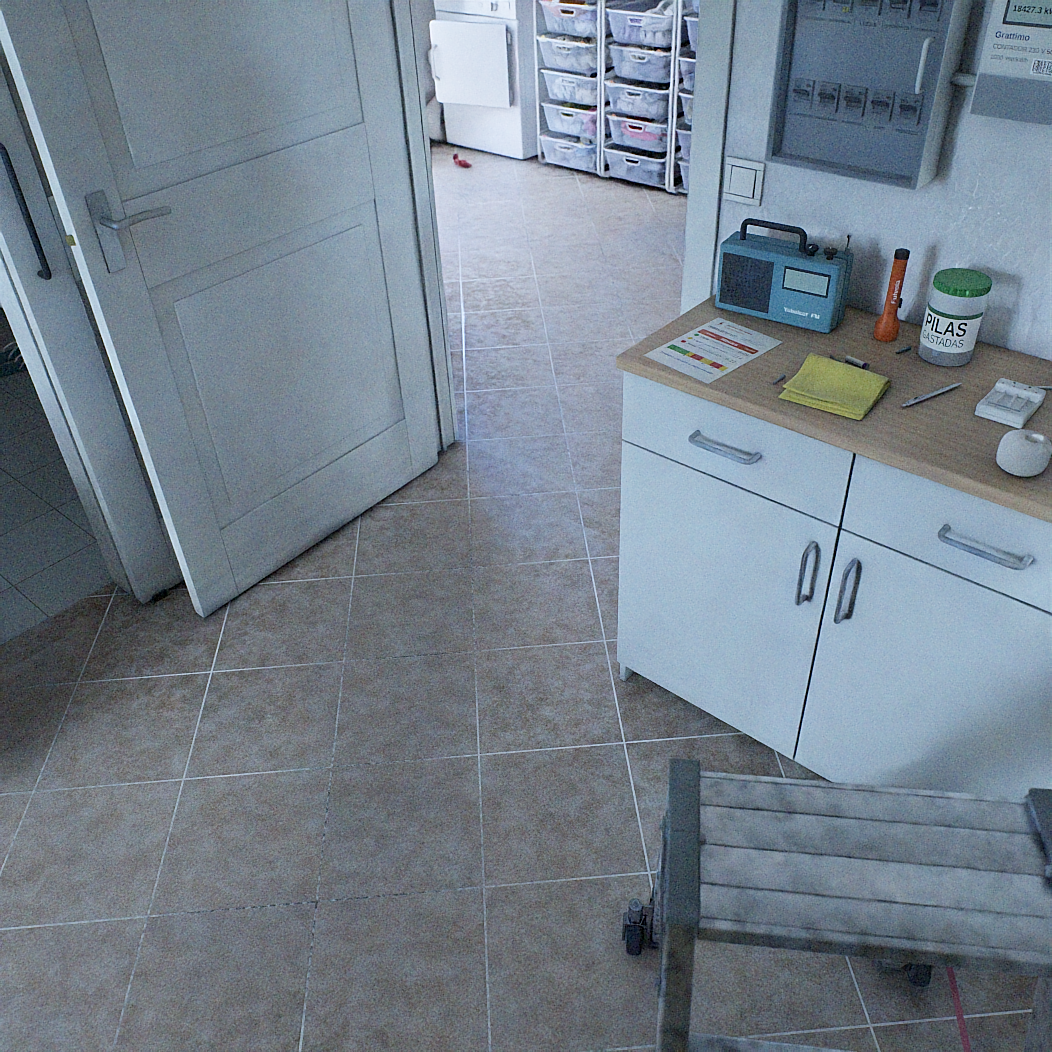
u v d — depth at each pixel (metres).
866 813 1.056
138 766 2.100
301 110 2.143
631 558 1.979
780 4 1.652
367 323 2.538
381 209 2.430
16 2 1.626
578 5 4.624
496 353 3.563
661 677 2.110
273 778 2.060
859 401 1.543
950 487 1.417
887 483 1.485
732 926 0.959
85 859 1.920
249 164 2.088
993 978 1.661
